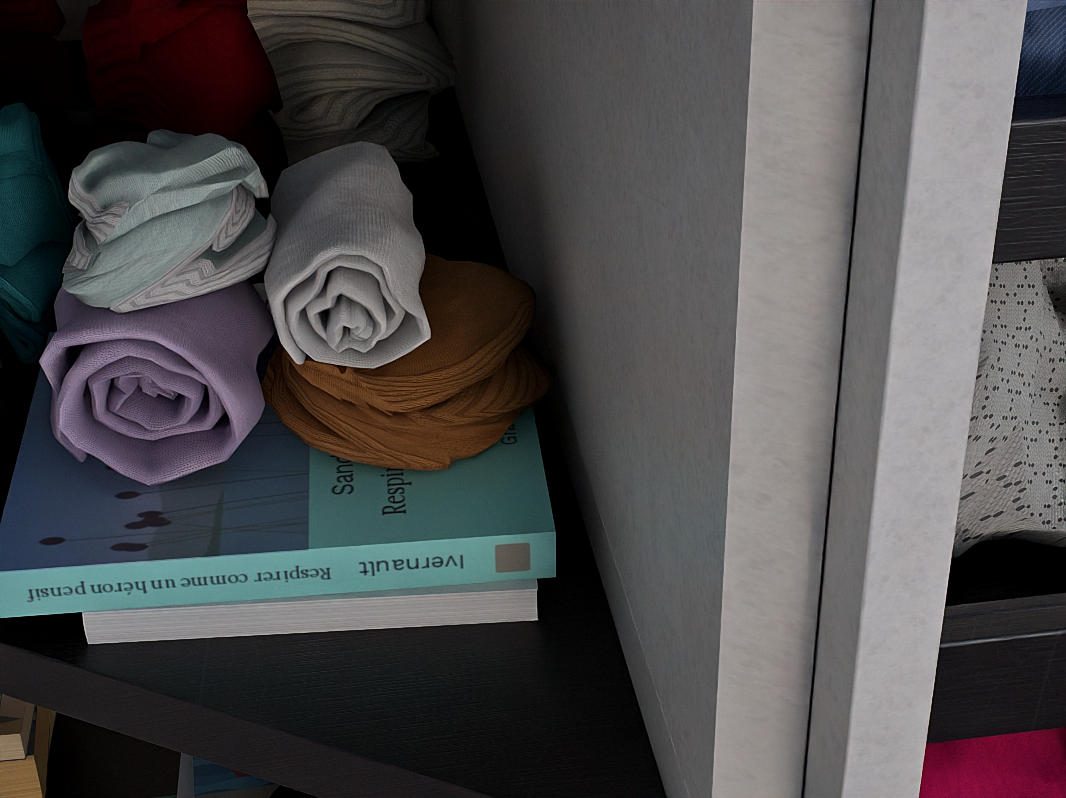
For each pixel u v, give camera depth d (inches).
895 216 12.15
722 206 13.97
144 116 26.93
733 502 14.74
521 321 23.17
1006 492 21.92
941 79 11.51
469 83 32.27
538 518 21.19
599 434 21.15
